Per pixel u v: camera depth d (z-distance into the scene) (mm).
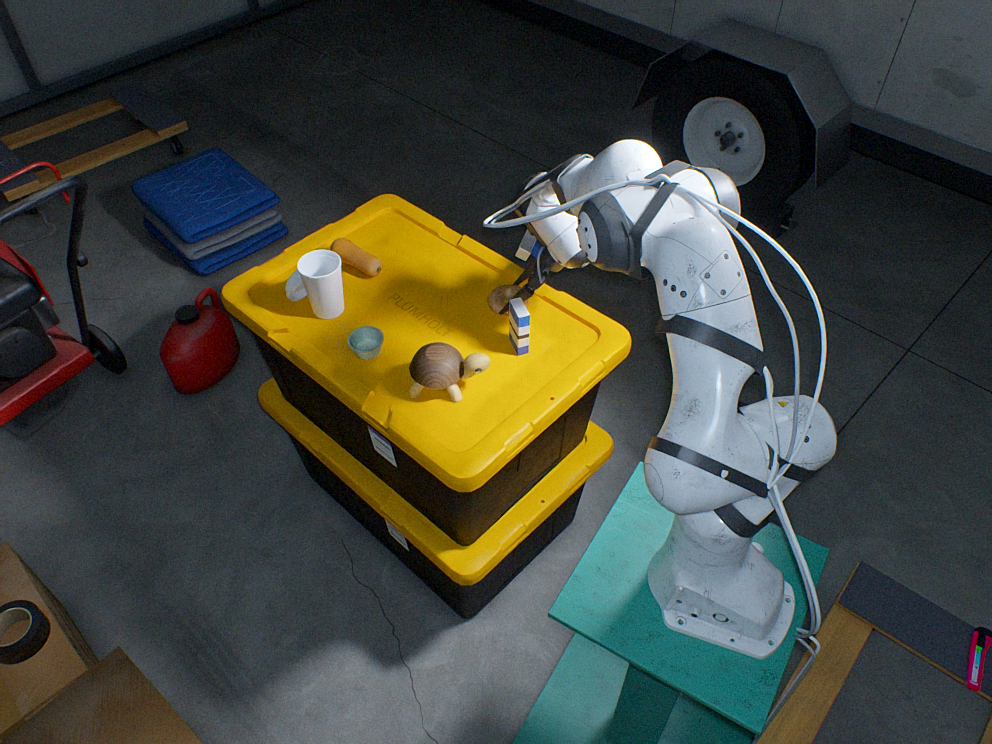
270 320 1661
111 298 2771
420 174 3280
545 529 1983
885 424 2359
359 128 3532
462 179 3252
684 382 965
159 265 2892
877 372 2502
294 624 1947
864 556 2061
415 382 1519
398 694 1829
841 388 2458
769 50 2617
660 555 1213
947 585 2003
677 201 1003
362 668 1871
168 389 2478
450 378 1489
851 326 2645
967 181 2529
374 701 1818
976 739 1750
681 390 969
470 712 1800
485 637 1920
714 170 1040
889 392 2445
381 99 3707
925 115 2510
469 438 1463
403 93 3744
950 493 2191
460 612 1919
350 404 1533
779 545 1287
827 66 2613
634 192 1010
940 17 2331
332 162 3347
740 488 949
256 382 2495
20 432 2366
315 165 3332
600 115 3591
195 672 1868
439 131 3509
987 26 2259
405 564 2031
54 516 2164
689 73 2782
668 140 3004
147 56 3946
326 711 1804
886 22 2442
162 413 2412
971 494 2188
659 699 1476
